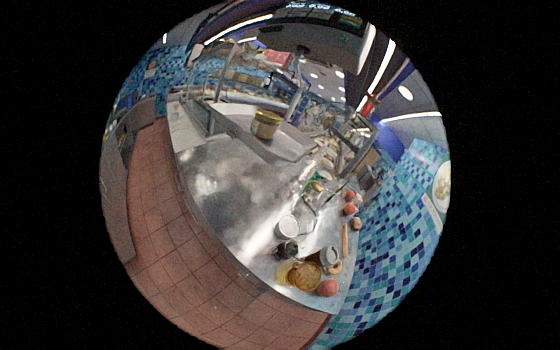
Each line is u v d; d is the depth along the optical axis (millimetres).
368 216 1587
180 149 433
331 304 172
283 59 525
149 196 721
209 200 348
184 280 424
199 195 340
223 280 640
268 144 308
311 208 519
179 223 812
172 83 1354
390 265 398
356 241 460
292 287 229
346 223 542
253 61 682
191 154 449
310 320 404
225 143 625
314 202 567
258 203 431
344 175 856
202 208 315
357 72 152
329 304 173
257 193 465
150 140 1186
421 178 475
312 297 203
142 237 370
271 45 210
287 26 102
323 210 548
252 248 296
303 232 409
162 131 1528
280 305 584
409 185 759
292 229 356
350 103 1479
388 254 557
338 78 1720
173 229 725
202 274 585
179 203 956
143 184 723
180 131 526
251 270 242
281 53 493
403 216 663
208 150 521
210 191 374
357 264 962
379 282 350
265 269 258
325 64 1271
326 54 155
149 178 841
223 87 1839
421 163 512
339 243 419
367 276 604
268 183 534
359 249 1192
